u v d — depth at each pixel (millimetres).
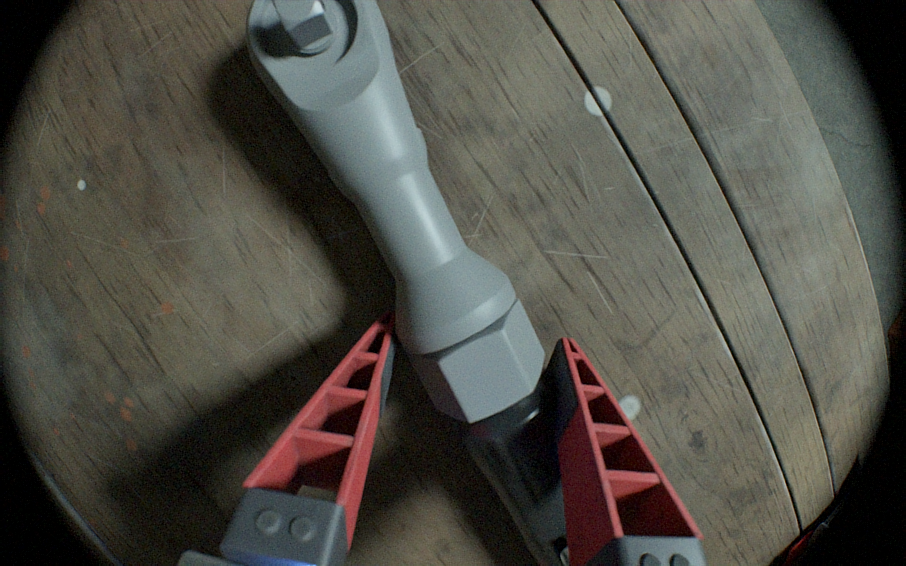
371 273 143
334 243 141
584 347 153
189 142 133
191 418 144
